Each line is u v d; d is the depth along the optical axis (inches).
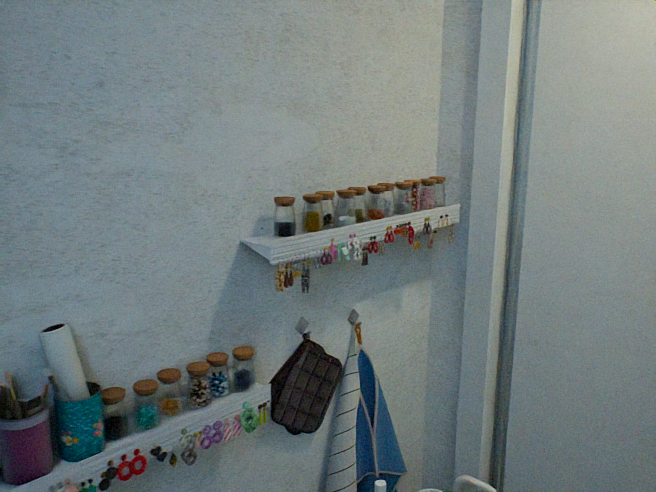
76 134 41.26
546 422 70.15
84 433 41.34
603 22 59.59
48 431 40.02
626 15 58.12
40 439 39.23
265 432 58.69
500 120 65.34
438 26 68.28
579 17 61.03
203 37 47.09
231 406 49.73
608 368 64.37
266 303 56.15
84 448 41.54
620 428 64.47
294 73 54.24
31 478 39.18
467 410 73.87
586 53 61.10
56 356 40.80
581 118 62.38
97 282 44.00
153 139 45.40
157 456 44.92
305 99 55.67
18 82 38.16
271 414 57.36
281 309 57.65
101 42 41.50
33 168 39.61
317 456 64.86
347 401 63.97
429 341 76.76
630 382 63.04
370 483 66.76
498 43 64.19
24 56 38.18
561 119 63.77
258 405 51.90
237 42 49.40
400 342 72.62
